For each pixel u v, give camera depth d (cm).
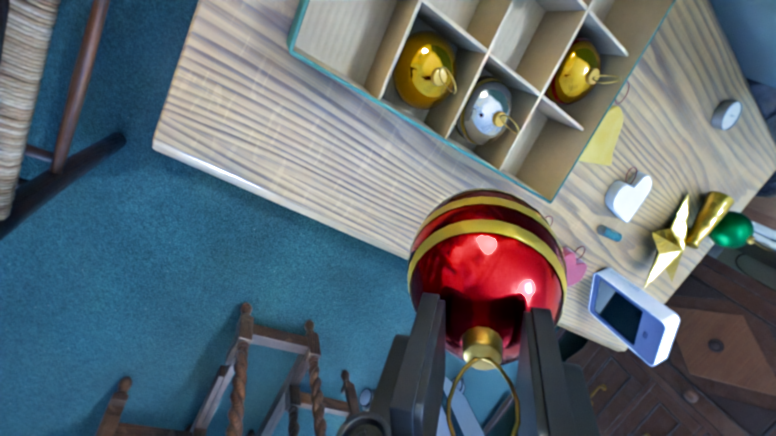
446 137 30.5
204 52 27.0
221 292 115.5
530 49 34.8
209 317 118.0
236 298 118.3
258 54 28.3
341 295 132.5
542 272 10.4
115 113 85.9
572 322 60.3
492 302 10.1
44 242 92.5
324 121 32.2
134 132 88.8
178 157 30.1
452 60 27.9
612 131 43.5
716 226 58.2
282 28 28.1
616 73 33.9
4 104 43.9
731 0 45.3
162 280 107.3
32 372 106.0
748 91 50.0
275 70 29.2
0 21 33.4
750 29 47.2
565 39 31.1
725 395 125.4
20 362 103.6
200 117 28.8
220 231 106.8
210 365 126.2
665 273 63.7
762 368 119.8
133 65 83.1
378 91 27.4
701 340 135.3
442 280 10.8
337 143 33.5
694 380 133.7
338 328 138.9
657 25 31.6
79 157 70.6
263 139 31.2
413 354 8.2
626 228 54.2
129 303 106.9
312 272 123.9
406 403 7.1
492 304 10.1
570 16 31.3
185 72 27.2
